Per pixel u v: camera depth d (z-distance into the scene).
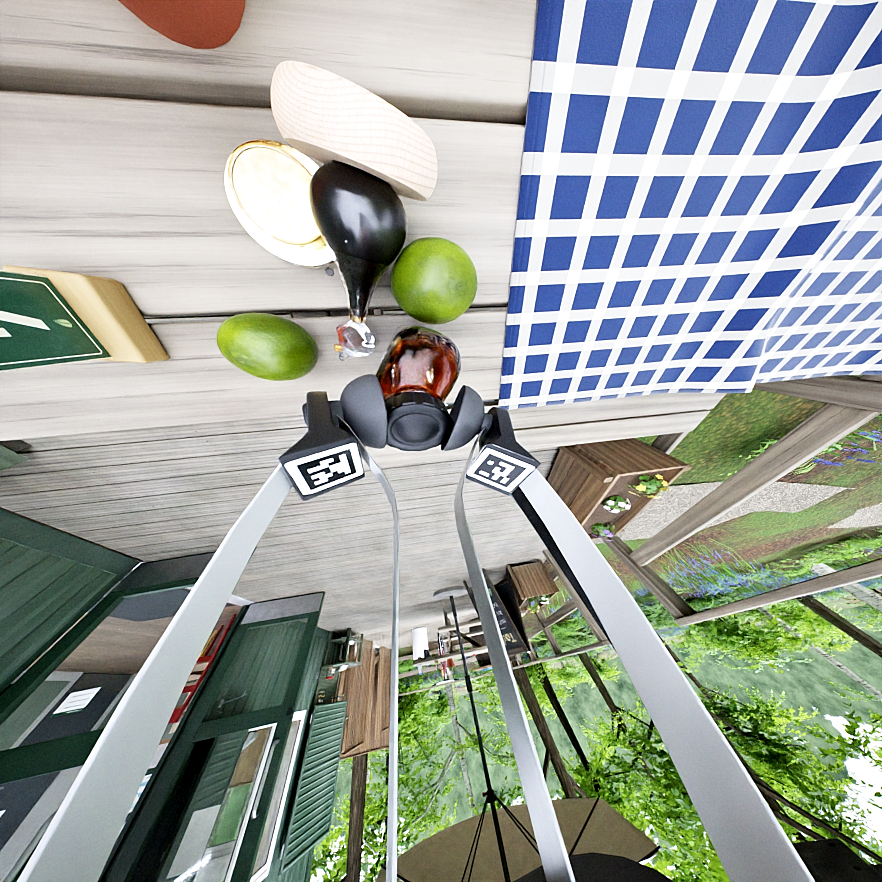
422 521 1.859
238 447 1.101
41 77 0.130
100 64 0.127
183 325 0.212
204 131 0.146
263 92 0.143
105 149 0.145
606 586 0.053
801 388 0.744
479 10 0.134
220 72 0.134
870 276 0.284
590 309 0.257
